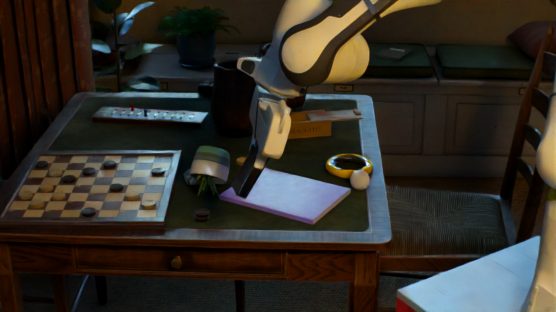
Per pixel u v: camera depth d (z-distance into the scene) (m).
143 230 1.709
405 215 2.343
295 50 1.361
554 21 3.592
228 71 2.073
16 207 1.776
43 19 2.935
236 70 2.079
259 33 3.912
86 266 1.751
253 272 1.737
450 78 3.473
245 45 3.908
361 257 1.707
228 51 3.823
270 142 1.472
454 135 3.583
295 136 2.146
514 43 3.634
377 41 3.901
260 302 2.772
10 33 2.962
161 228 1.717
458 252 2.182
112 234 1.694
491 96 3.507
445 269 2.180
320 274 1.733
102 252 1.735
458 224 2.304
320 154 2.055
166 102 2.394
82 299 2.781
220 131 2.159
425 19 3.849
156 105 2.372
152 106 2.365
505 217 2.362
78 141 2.135
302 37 1.358
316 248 1.672
